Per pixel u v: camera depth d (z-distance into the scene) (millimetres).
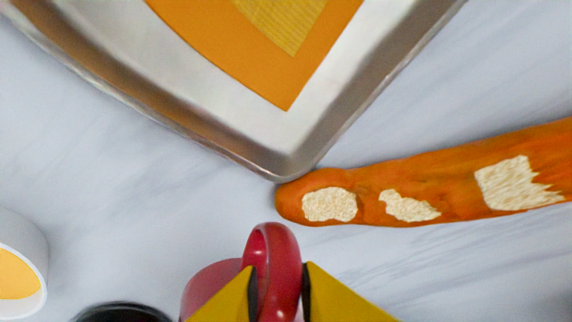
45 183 224
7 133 200
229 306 116
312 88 184
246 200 234
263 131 197
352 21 172
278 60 173
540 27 193
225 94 183
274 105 188
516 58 197
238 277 146
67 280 294
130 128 197
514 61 198
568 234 274
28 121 195
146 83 176
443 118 207
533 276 301
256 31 166
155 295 309
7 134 200
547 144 204
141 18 163
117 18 163
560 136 204
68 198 232
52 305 320
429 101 200
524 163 207
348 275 292
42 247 247
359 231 256
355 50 178
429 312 332
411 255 277
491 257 284
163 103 177
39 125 196
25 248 223
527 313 335
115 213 241
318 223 225
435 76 194
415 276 295
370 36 176
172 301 316
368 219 220
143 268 283
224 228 252
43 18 157
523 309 331
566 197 224
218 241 262
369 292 309
